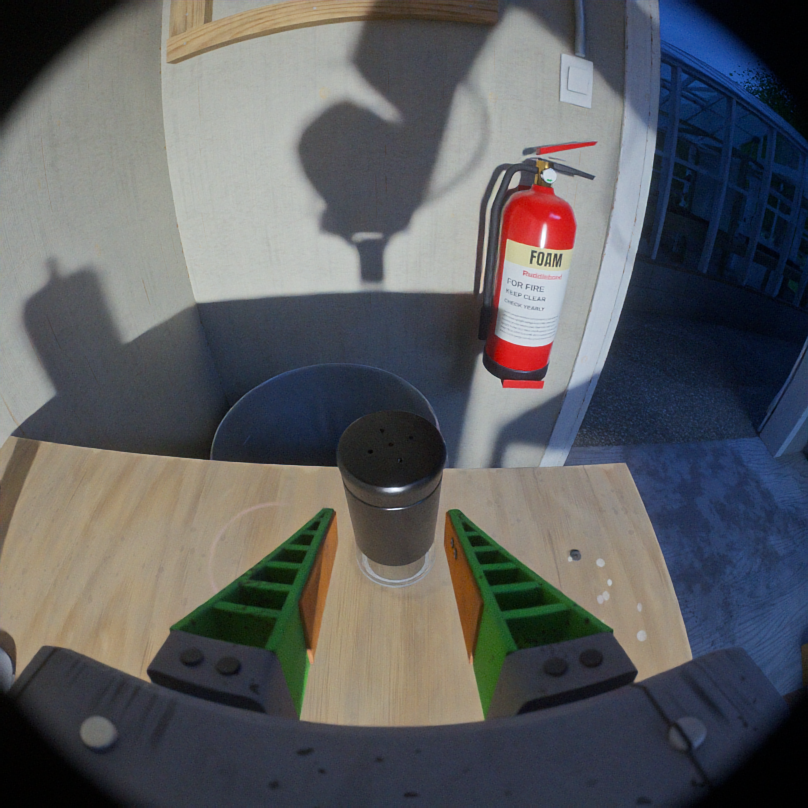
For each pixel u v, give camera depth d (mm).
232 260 741
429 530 171
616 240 679
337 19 381
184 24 320
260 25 364
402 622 182
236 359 923
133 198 491
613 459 1299
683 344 2053
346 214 685
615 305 787
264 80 475
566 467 267
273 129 552
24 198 234
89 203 377
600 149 556
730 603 755
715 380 1736
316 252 740
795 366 1063
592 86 462
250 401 761
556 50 420
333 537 117
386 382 819
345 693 148
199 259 731
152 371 647
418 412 777
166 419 704
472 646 74
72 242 364
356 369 832
